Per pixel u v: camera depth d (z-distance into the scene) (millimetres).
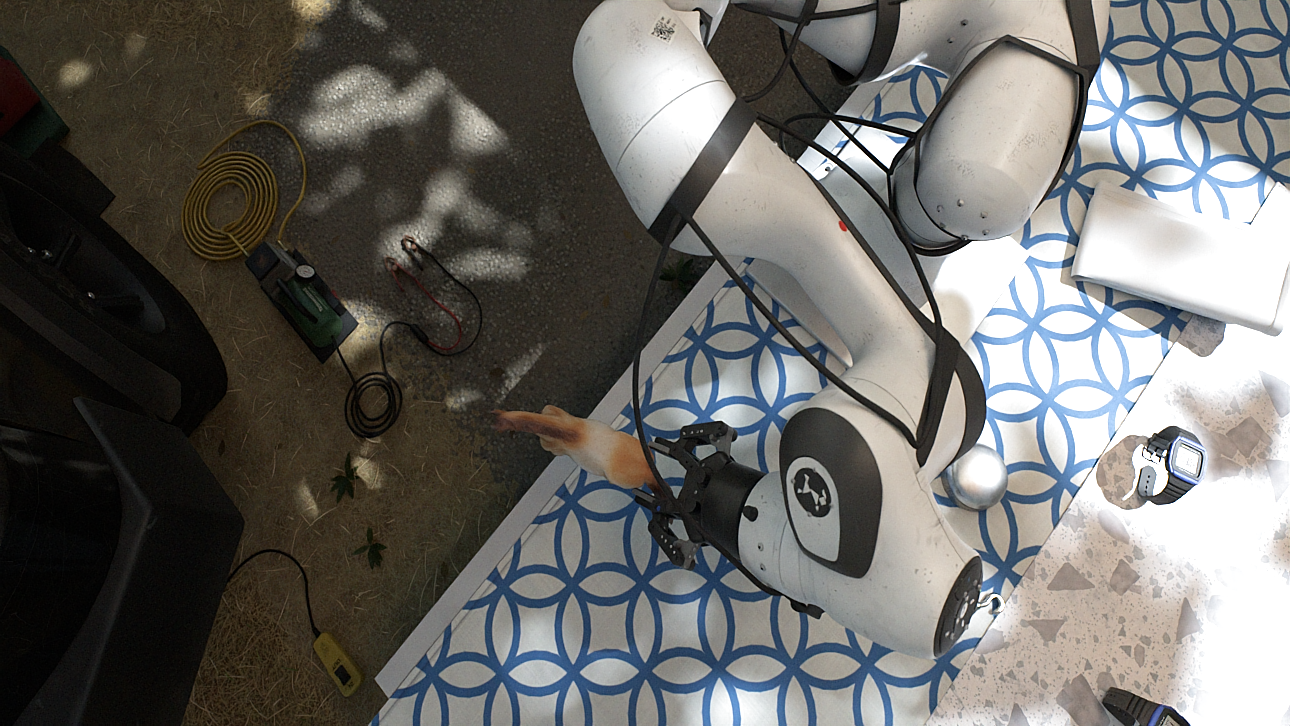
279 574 1664
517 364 1756
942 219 568
